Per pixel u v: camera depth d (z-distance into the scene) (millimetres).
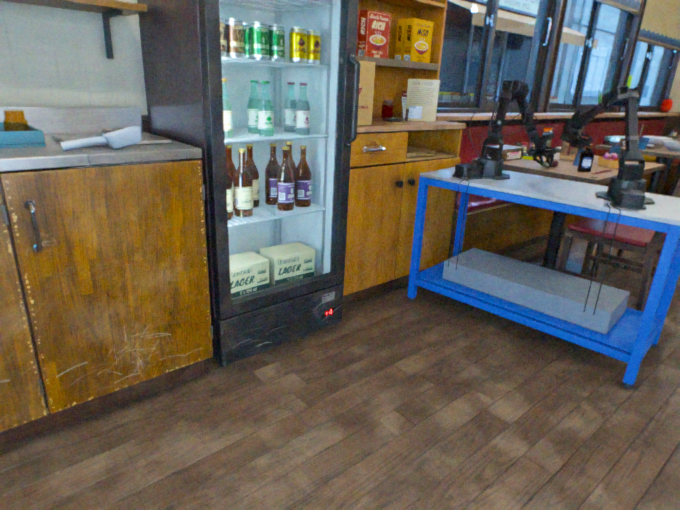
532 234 3394
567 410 1676
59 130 1661
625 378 1816
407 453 1445
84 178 1274
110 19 1682
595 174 2343
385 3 2447
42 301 1294
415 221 2333
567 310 1995
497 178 2162
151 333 1538
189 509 1223
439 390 1754
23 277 1247
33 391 1347
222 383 1747
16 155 1201
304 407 1628
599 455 1473
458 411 1644
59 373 1381
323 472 1359
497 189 2002
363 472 1366
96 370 1452
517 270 2279
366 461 1406
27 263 1243
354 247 2246
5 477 1293
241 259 1871
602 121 4615
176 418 1546
